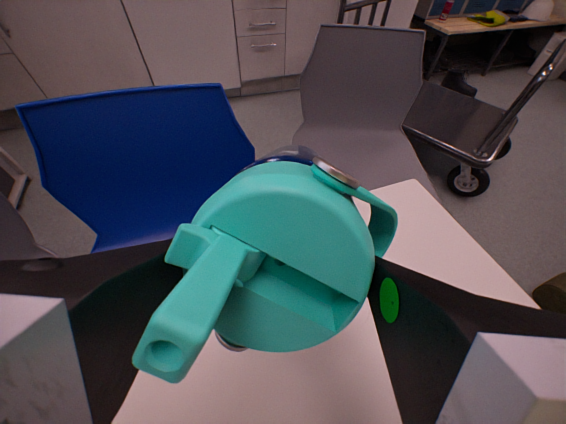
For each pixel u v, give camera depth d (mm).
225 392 239
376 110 932
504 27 2151
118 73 1558
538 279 1137
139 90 455
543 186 1535
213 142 557
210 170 607
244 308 84
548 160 1704
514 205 1421
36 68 1401
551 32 2566
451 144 1263
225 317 85
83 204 540
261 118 1841
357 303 83
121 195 570
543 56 2484
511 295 316
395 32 767
